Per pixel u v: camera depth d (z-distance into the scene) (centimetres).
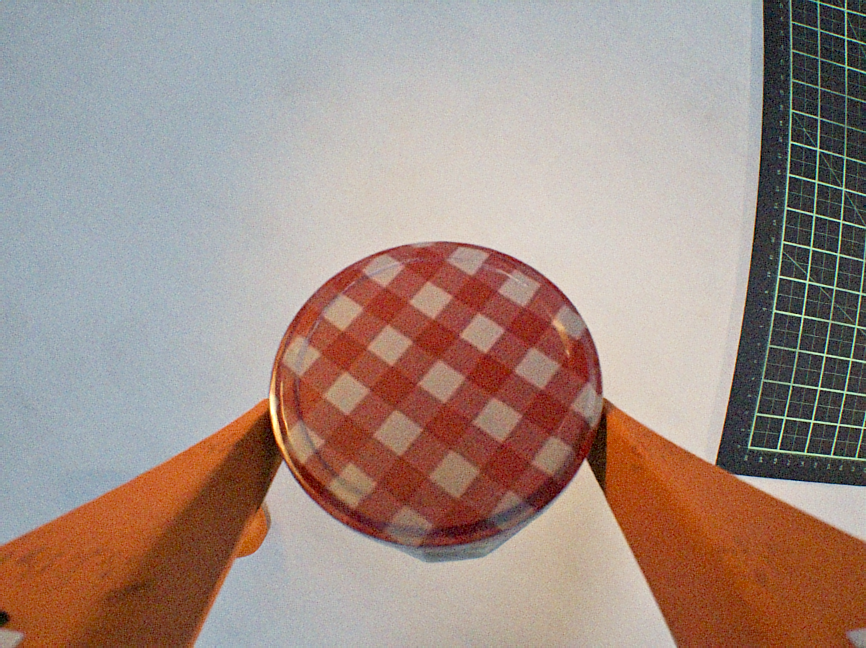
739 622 6.1
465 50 40.9
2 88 45.5
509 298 13.6
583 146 40.5
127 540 7.1
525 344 13.0
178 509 8.2
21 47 45.0
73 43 44.3
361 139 42.2
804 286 39.0
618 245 40.7
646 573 9.5
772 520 7.4
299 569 45.2
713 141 39.4
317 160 42.6
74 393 46.4
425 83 41.4
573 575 42.8
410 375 12.8
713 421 40.8
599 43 39.7
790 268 39.1
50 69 44.7
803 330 39.3
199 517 8.7
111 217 44.9
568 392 12.4
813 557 6.4
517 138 40.9
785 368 39.6
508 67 40.6
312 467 11.9
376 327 13.5
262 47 42.5
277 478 44.8
